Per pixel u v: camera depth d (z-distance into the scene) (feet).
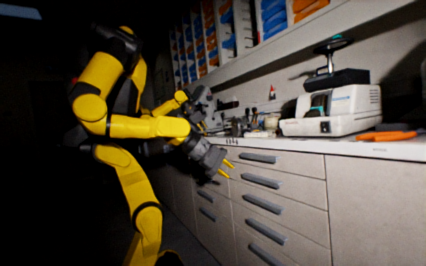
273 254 2.533
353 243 1.658
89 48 2.033
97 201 9.334
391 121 2.150
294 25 2.917
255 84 5.006
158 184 7.805
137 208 2.705
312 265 2.040
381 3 2.049
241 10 4.112
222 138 3.120
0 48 9.929
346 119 1.816
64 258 5.190
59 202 9.814
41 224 7.464
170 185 6.315
